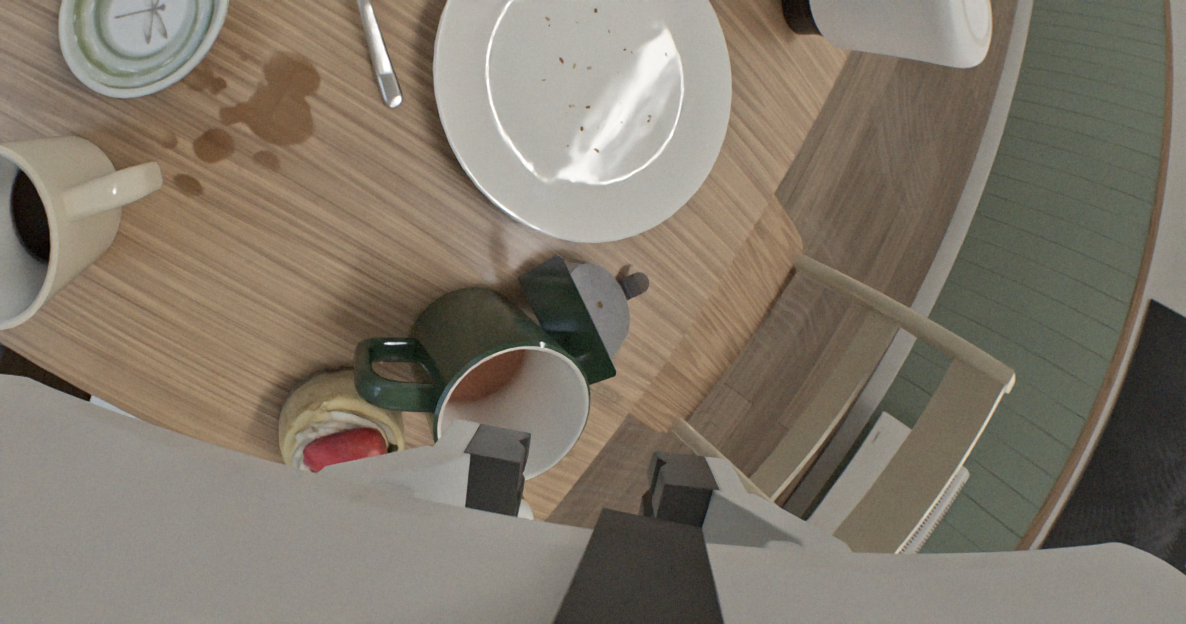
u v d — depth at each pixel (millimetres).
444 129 272
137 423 59
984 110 1431
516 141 294
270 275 293
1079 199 1024
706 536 77
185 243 271
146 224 260
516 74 278
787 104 338
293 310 304
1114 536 654
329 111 267
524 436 95
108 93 208
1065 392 979
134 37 212
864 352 635
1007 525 1033
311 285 302
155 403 300
